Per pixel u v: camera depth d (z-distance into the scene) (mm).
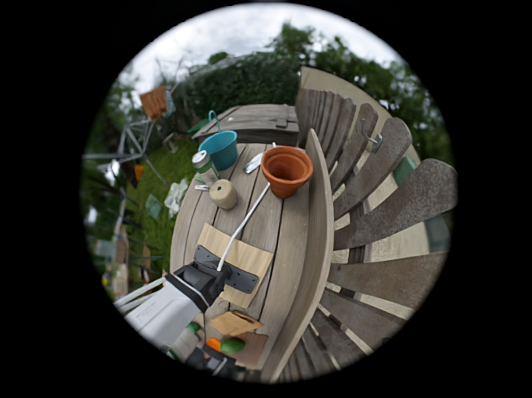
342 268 165
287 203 323
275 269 226
